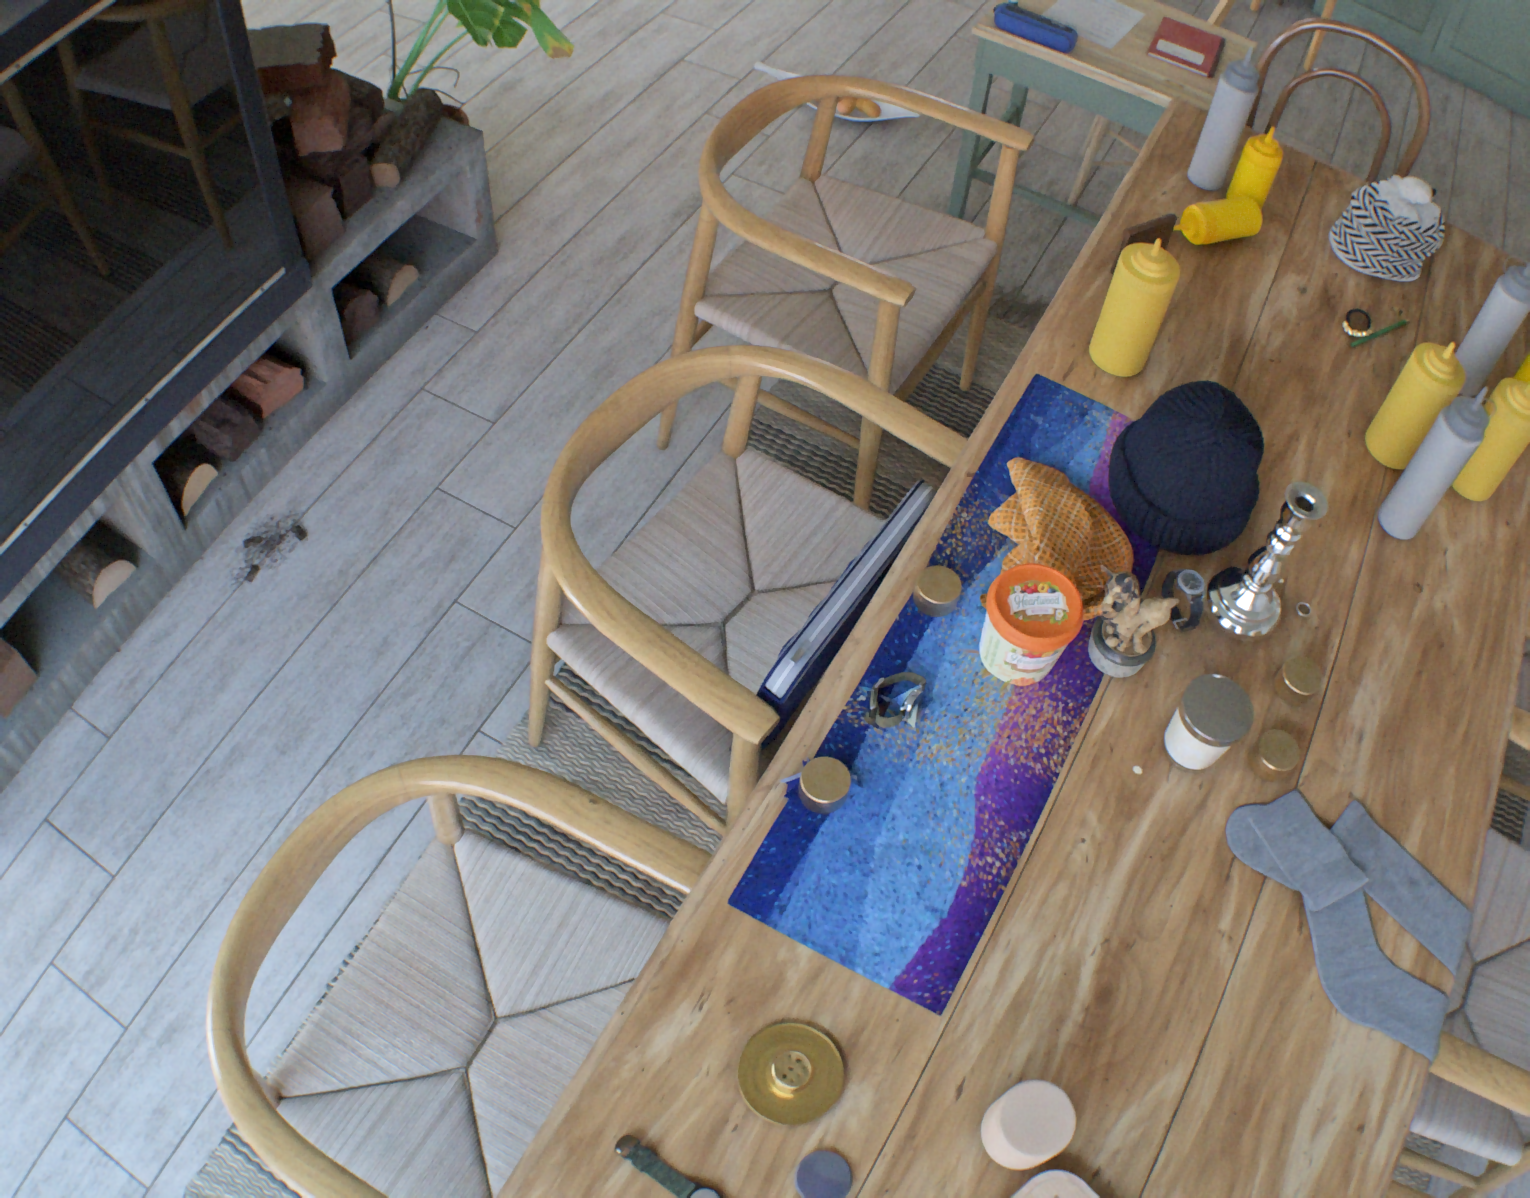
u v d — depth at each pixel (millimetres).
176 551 2331
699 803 1863
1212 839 1385
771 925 1299
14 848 2023
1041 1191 1137
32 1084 1785
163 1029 1879
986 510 1627
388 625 2356
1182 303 1890
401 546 2460
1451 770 1452
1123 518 1629
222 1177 1745
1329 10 3563
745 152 3235
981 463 1672
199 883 2033
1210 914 1333
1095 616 1509
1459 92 3874
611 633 1563
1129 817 1396
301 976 1961
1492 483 1672
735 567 1959
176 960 1951
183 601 2350
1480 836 1404
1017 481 1614
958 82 3507
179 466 2334
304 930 2007
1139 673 1505
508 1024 1545
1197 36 2716
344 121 2291
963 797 1397
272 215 2139
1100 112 2671
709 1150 1163
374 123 2548
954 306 2319
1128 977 1288
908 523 1637
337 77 2304
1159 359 1814
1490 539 1672
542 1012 1554
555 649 1843
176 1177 1740
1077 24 2701
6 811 2062
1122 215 2003
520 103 3316
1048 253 3089
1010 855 1360
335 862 2081
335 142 2268
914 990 1268
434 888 1617
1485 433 1622
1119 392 1768
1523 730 1563
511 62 3434
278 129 2382
